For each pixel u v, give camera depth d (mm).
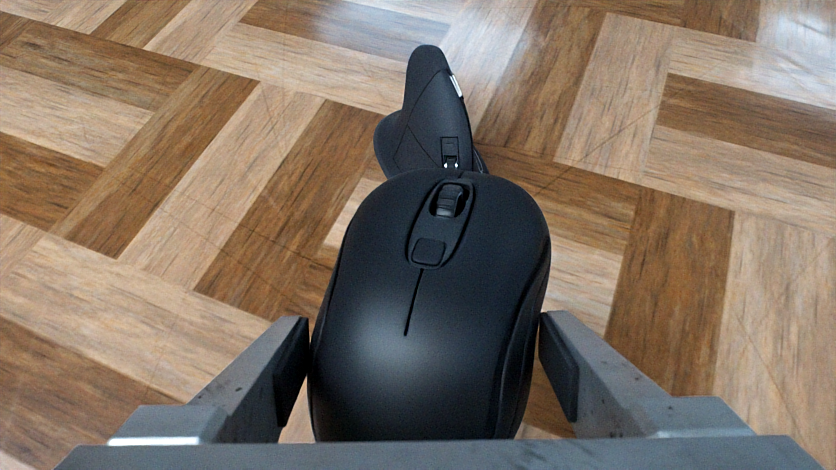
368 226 152
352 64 403
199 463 70
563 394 127
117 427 265
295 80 396
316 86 392
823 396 258
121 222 333
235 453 72
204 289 305
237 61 411
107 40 432
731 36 401
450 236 144
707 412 85
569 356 125
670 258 303
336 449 72
